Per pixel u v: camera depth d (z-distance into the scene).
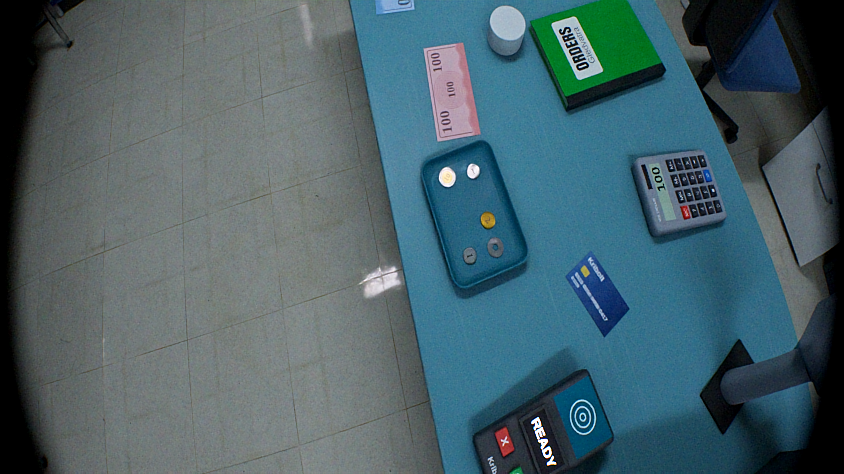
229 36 1.810
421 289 0.529
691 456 0.462
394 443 1.300
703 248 0.543
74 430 1.291
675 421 0.476
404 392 1.347
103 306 1.433
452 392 0.491
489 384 0.494
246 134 1.648
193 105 1.698
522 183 0.574
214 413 1.325
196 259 1.489
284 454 1.289
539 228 0.554
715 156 0.588
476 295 0.527
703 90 1.566
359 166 1.599
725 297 0.521
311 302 1.439
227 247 1.502
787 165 1.418
